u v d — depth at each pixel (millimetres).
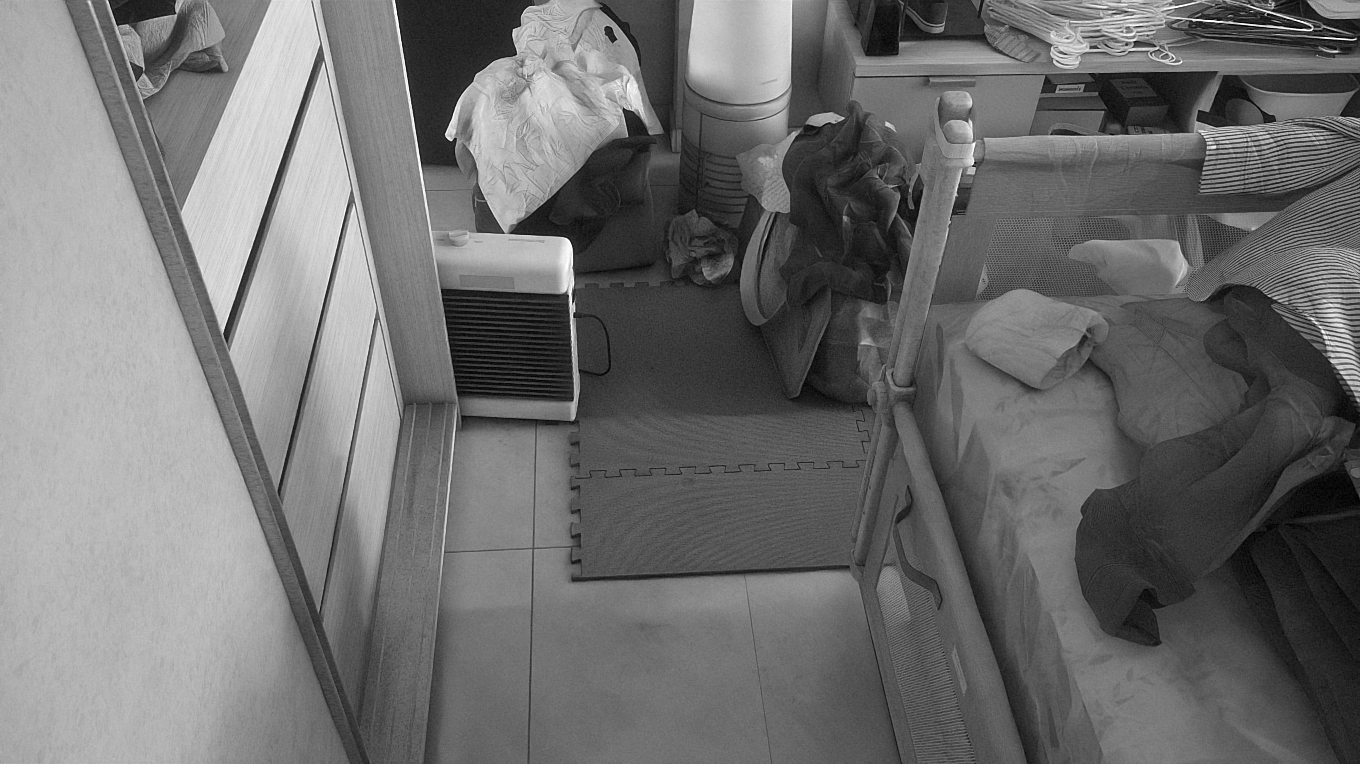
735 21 2428
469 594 1999
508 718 1824
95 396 683
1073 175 1500
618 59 2544
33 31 622
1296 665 1117
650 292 2620
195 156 1125
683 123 2693
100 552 683
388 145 1819
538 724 1818
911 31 2631
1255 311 1292
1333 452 1159
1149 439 1319
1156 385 1384
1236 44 2661
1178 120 2839
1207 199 1545
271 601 1028
